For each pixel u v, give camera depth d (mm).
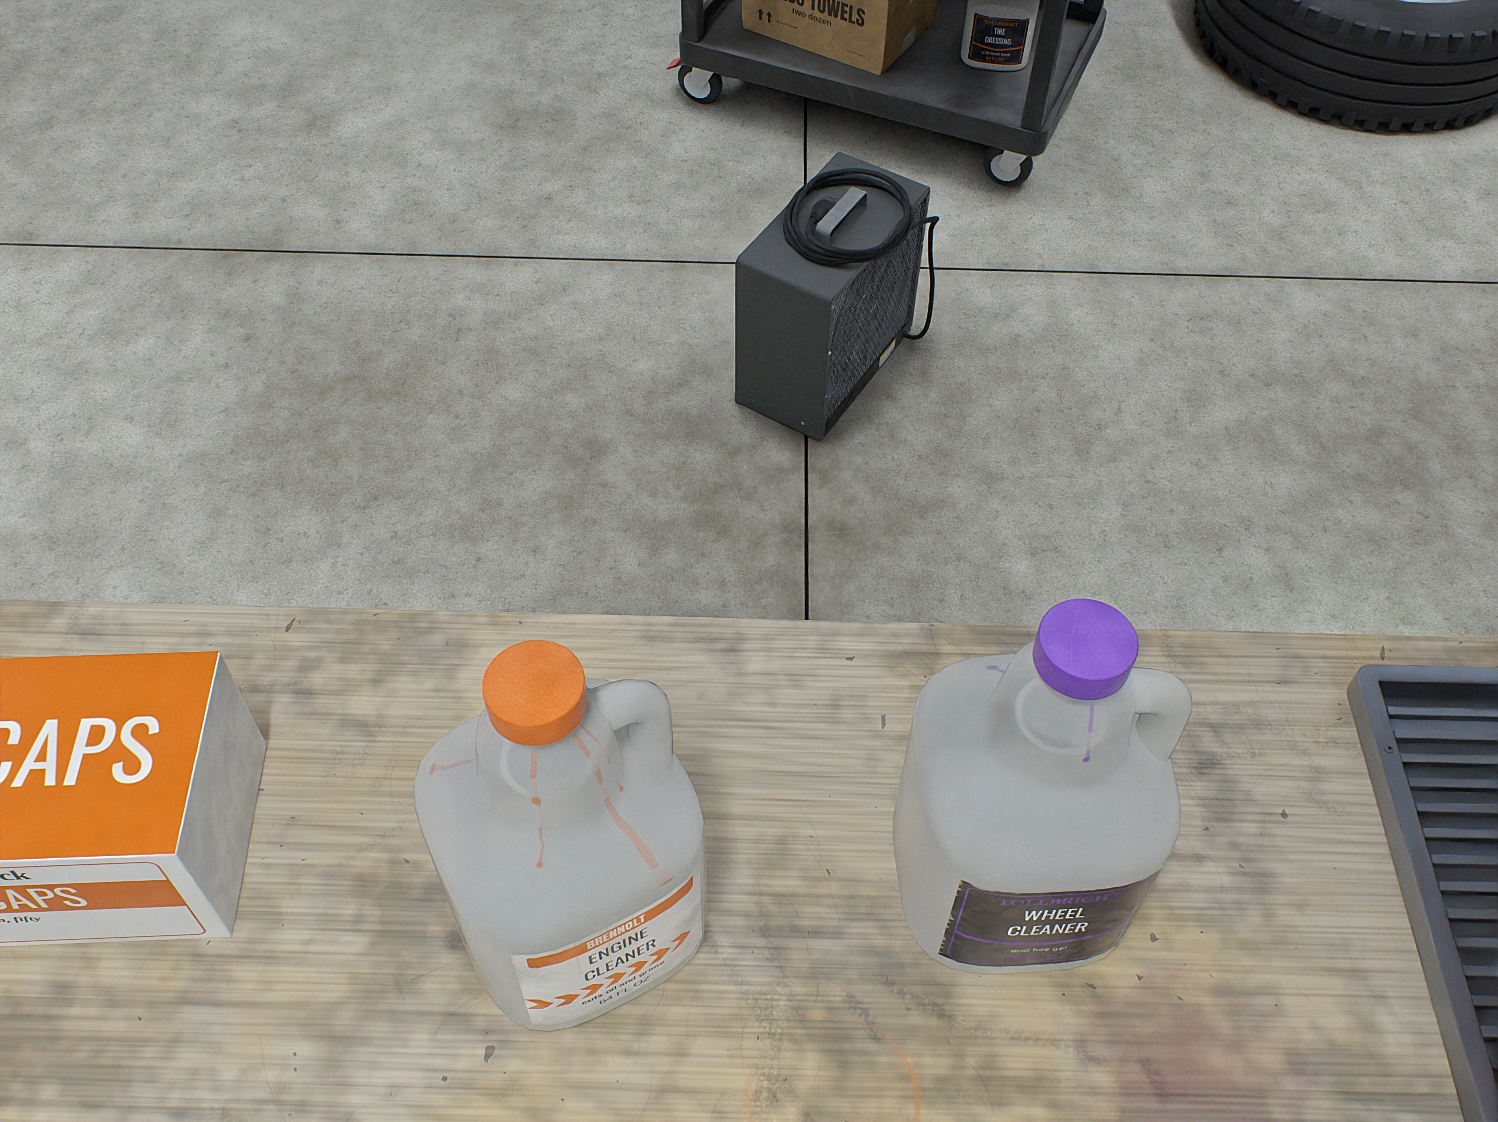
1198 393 2293
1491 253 2517
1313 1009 757
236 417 2226
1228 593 2048
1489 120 2760
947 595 2037
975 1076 732
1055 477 2178
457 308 2387
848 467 2184
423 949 769
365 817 816
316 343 2330
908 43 2635
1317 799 834
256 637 891
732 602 2023
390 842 807
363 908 783
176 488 2136
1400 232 2549
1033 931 715
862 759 845
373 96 2748
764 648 892
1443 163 2674
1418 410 2278
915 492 2155
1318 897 796
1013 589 2046
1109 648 617
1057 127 2723
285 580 2034
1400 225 2560
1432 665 893
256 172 2599
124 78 2770
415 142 2662
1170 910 790
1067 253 2498
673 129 2699
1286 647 899
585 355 2323
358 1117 715
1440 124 2708
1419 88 2640
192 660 761
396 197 2562
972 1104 723
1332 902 794
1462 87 2648
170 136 2660
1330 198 2604
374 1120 714
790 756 845
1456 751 850
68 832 698
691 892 698
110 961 762
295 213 2530
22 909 731
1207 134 2717
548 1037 741
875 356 2295
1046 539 2103
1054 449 2213
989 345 2353
